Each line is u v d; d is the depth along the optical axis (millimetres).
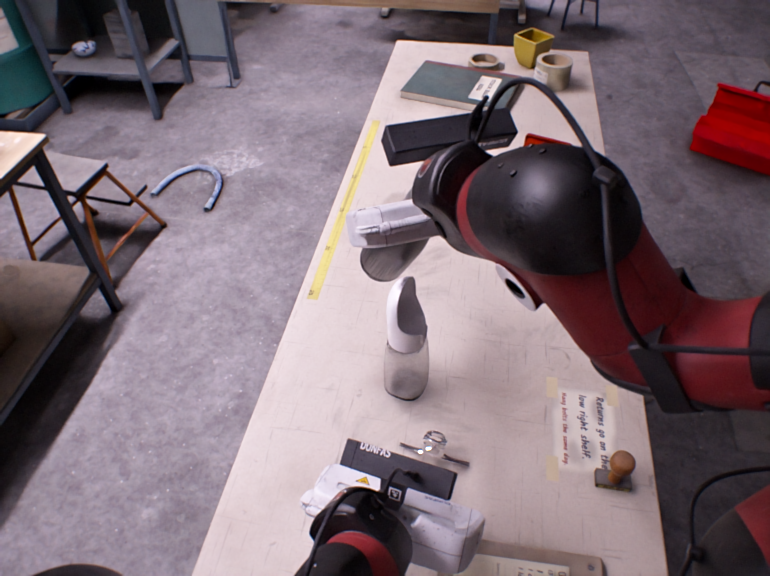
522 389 941
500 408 917
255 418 912
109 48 3398
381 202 1293
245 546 773
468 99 1571
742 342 342
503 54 1816
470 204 413
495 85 1625
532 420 900
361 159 1414
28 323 1961
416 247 705
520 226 356
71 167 2191
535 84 383
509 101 1600
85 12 3429
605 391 934
